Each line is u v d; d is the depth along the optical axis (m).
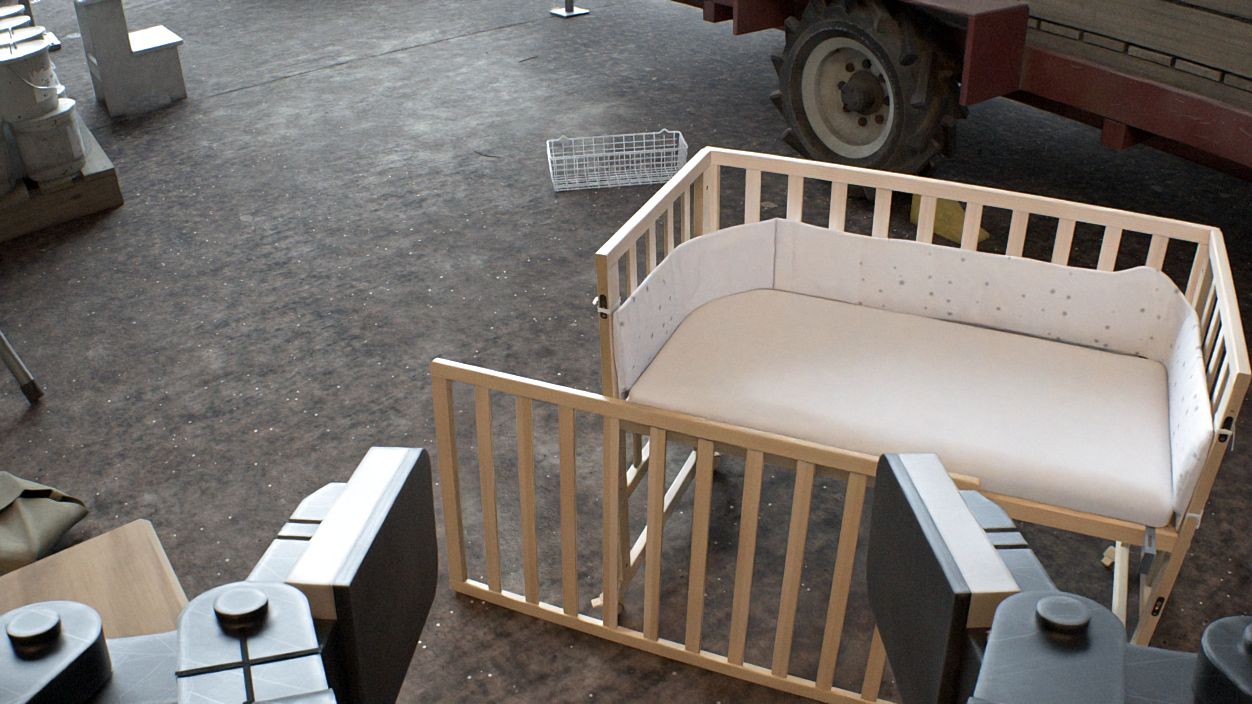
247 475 1.846
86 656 0.079
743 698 1.399
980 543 0.102
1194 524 1.079
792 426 1.256
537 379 2.104
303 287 2.477
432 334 2.268
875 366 1.348
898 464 0.122
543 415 1.996
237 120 3.637
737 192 2.901
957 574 0.096
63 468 1.863
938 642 0.098
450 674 1.445
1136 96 2.198
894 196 2.865
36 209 2.827
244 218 2.851
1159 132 2.183
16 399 2.074
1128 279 1.327
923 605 0.104
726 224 2.719
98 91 3.991
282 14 5.156
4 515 1.592
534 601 1.530
